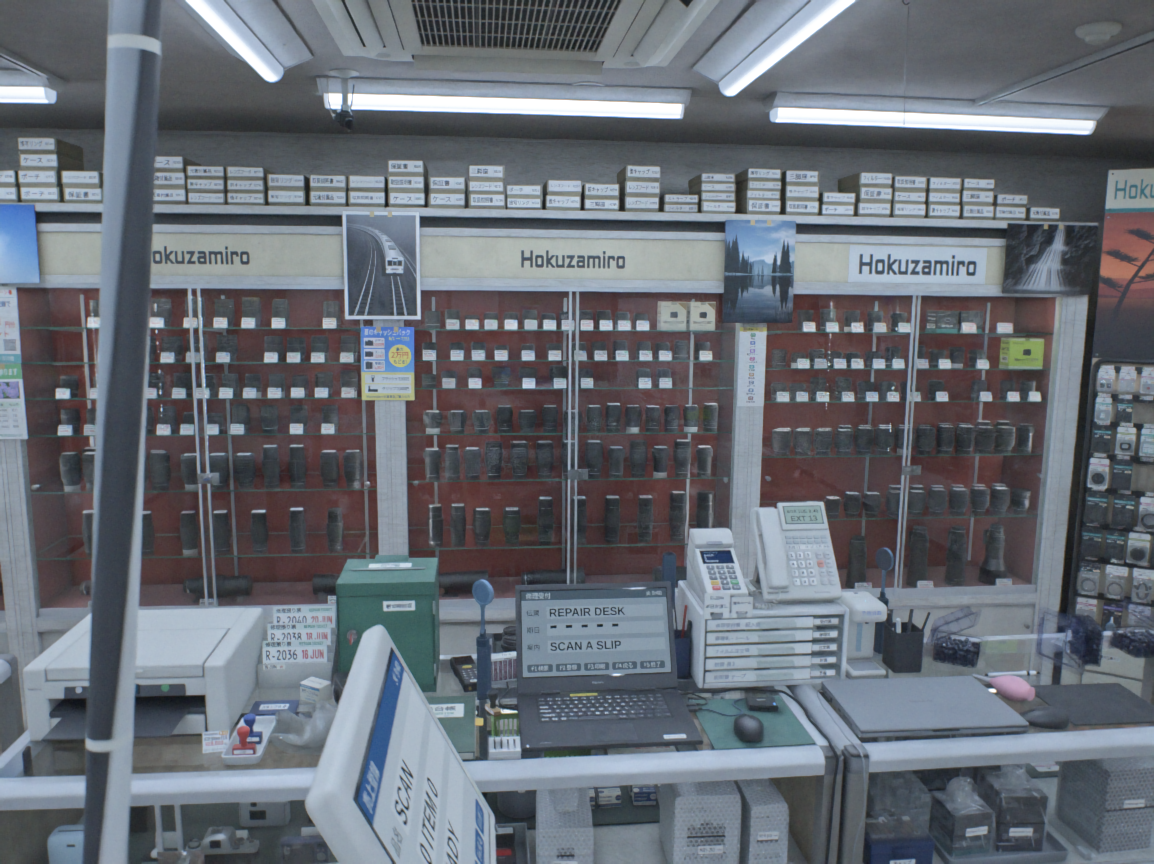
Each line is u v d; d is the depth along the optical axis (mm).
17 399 3517
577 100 3012
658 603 2134
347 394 3717
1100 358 3942
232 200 3496
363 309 3583
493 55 2482
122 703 431
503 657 2127
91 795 435
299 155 3929
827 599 2159
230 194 3491
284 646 2102
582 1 2039
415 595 2037
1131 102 3093
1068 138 3814
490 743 1811
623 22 2160
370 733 808
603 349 3838
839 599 2249
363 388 3653
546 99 3001
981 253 3853
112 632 421
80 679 1810
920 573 4167
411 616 2043
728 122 3591
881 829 1973
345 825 679
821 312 3932
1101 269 3890
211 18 1991
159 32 387
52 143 3401
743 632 2104
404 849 748
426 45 2385
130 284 396
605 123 3642
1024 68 2668
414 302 3600
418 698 1004
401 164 3545
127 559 419
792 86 2957
